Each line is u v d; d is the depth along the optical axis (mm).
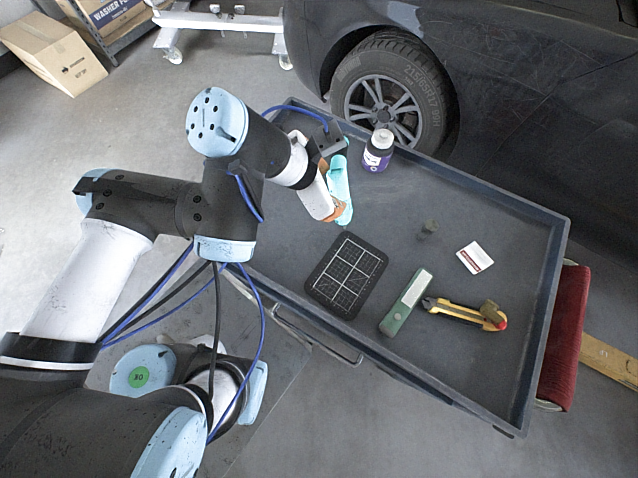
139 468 152
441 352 504
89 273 218
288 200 631
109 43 1897
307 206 375
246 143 239
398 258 578
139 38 2133
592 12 748
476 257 535
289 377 550
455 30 886
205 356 405
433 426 1123
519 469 1071
